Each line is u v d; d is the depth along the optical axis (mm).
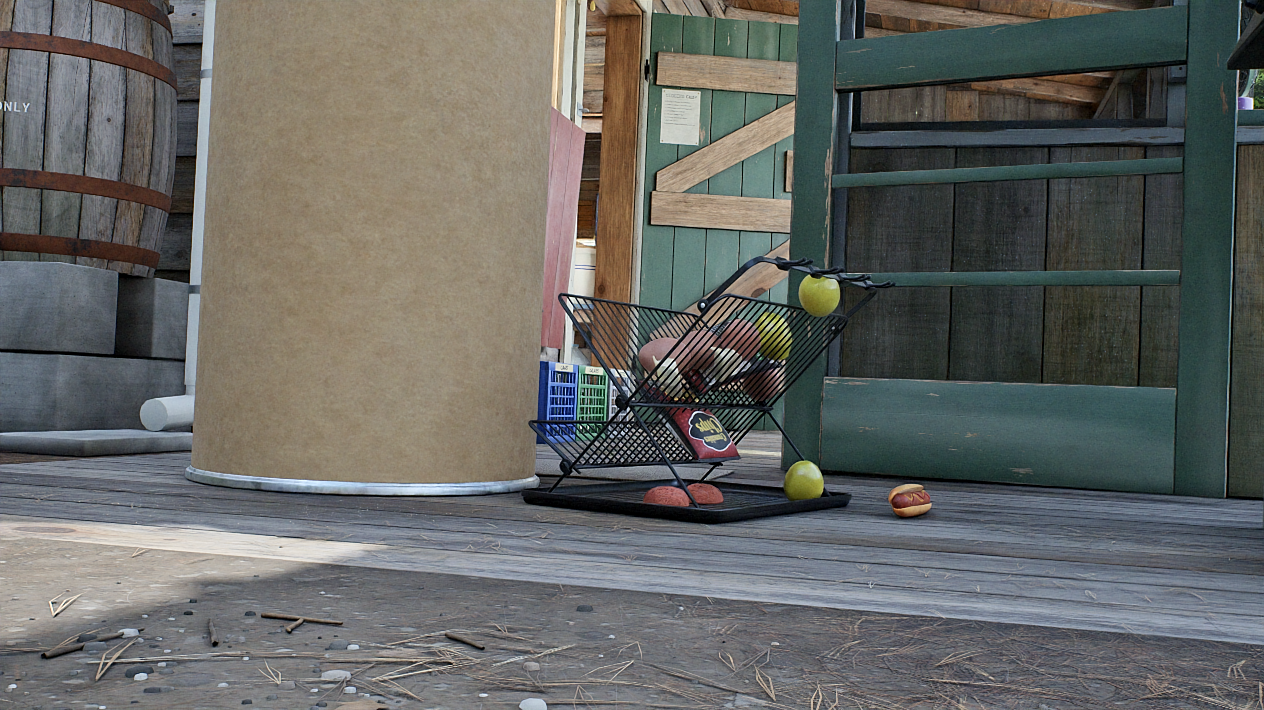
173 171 2931
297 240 1716
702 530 1451
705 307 1549
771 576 1105
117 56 2709
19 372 2571
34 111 2608
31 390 2562
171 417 2579
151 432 2550
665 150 5640
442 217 1751
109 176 2700
